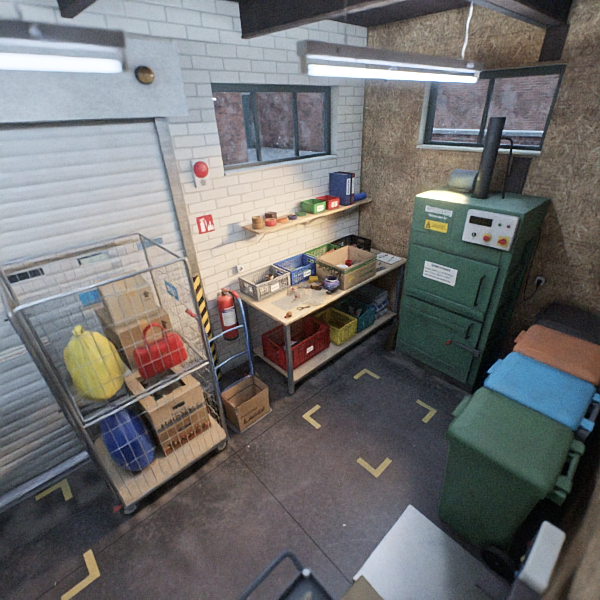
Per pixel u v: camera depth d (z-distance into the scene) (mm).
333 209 3510
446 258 2870
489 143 2550
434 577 1937
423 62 1703
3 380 2180
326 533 2225
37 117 1638
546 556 1241
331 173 3575
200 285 2907
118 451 2290
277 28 2228
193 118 2470
